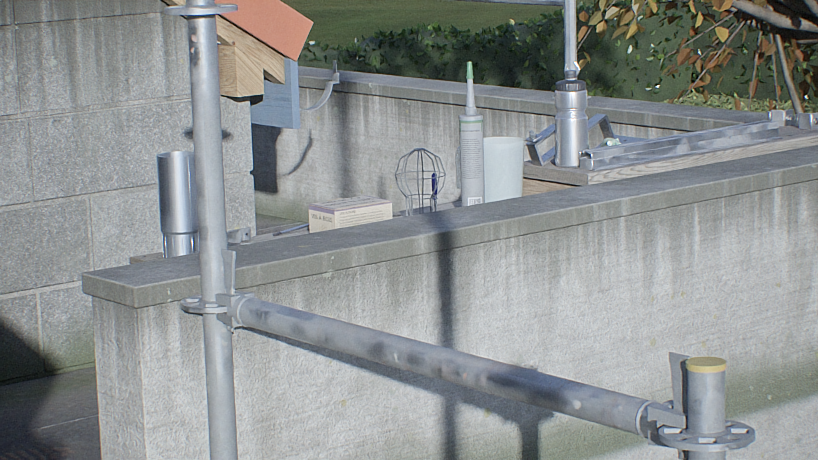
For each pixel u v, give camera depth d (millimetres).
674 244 4293
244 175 5174
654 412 2630
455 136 6163
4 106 4716
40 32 4755
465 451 3987
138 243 4992
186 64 5019
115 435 3593
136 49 4924
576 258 4115
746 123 4771
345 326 3158
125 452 3574
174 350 3527
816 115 4917
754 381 4509
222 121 5105
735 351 4457
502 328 4010
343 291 3746
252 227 5203
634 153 4485
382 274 3800
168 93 4996
